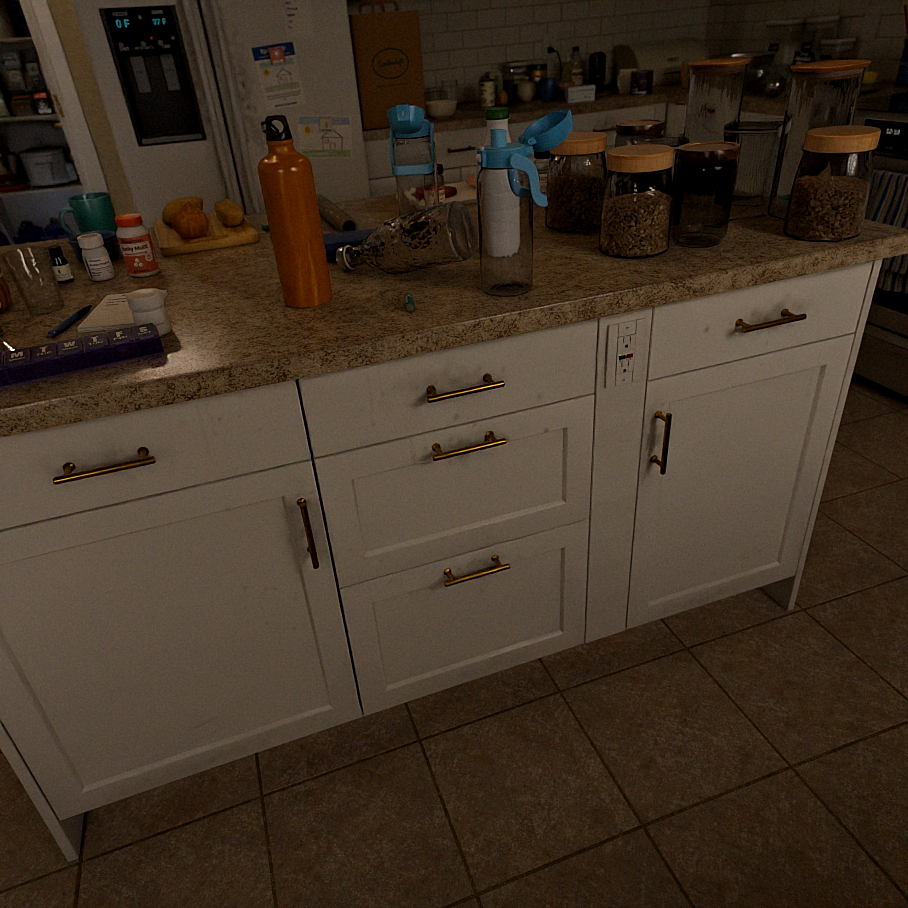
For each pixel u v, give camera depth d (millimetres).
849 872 1246
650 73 3324
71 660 1155
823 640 1680
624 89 3475
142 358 1015
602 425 1283
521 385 1183
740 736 1477
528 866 1283
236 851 1344
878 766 1407
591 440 1291
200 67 2515
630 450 1334
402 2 3374
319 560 1215
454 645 1439
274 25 2586
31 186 4660
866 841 1288
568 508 1353
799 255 1211
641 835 1317
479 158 1045
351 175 2909
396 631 1366
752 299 1259
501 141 1039
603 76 3620
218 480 1087
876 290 2518
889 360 2532
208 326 1110
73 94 3123
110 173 3315
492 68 3644
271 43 2608
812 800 1355
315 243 1115
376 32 2857
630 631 1739
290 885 1284
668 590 1584
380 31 2861
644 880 1252
